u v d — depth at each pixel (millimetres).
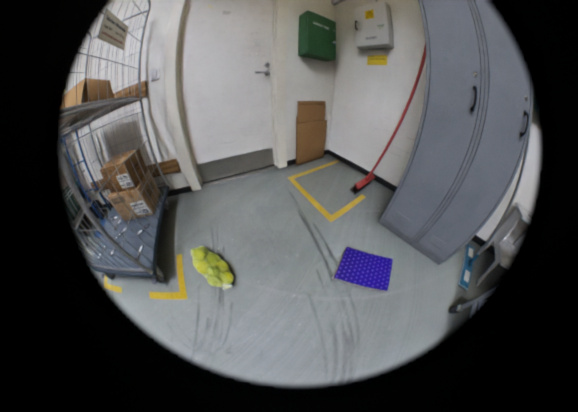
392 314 180
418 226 492
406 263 427
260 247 622
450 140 342
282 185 1172
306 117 1333
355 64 1110
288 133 1348
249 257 551
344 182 1215
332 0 916
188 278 319
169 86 609
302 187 1153
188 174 908
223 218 776
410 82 733
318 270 504
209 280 330
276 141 1324
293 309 304
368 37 794
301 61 1120
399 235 610
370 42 801
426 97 404
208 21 601
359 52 1022
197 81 790
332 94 1470
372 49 898
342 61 1226
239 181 1185
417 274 331
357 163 1396
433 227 407
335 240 676
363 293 345
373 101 1076
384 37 683
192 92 800
